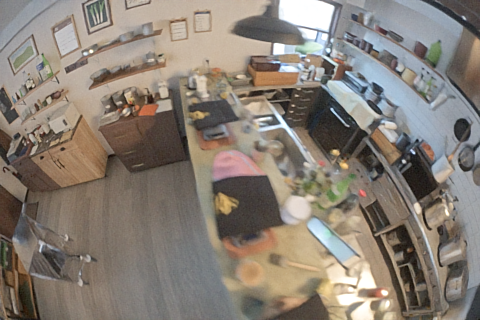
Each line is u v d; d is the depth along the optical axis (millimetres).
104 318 841
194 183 2042
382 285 1151
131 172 2055
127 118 1450
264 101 1837
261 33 430
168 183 2015
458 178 664
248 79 1744
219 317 1118
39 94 960
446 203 652
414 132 1268
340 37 1756
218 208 707
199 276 1381
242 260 694
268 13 442
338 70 1862
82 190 1794
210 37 1463
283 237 768
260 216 702
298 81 1962
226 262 685
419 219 931
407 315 640
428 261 688
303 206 720
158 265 1399
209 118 1066
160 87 1537
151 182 2003
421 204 1031
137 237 1553
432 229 805
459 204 614
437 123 912
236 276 578
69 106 1232
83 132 1514
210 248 1576
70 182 1684
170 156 2065
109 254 1361
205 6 1179
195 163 1021
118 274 1243
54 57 827
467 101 424
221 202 727
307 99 2232
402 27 900
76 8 623
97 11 778
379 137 1439
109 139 1505
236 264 681
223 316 1128
